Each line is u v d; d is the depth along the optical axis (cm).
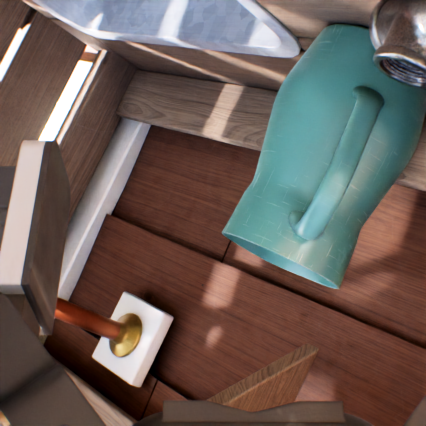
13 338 14.7
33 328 16.4
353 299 80.7
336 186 57.2
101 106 112.7
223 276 93.3
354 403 75.4
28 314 16.0
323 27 68.0
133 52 106.7
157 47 98.7
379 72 62.2
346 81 61.9
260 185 64.2
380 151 62.3
